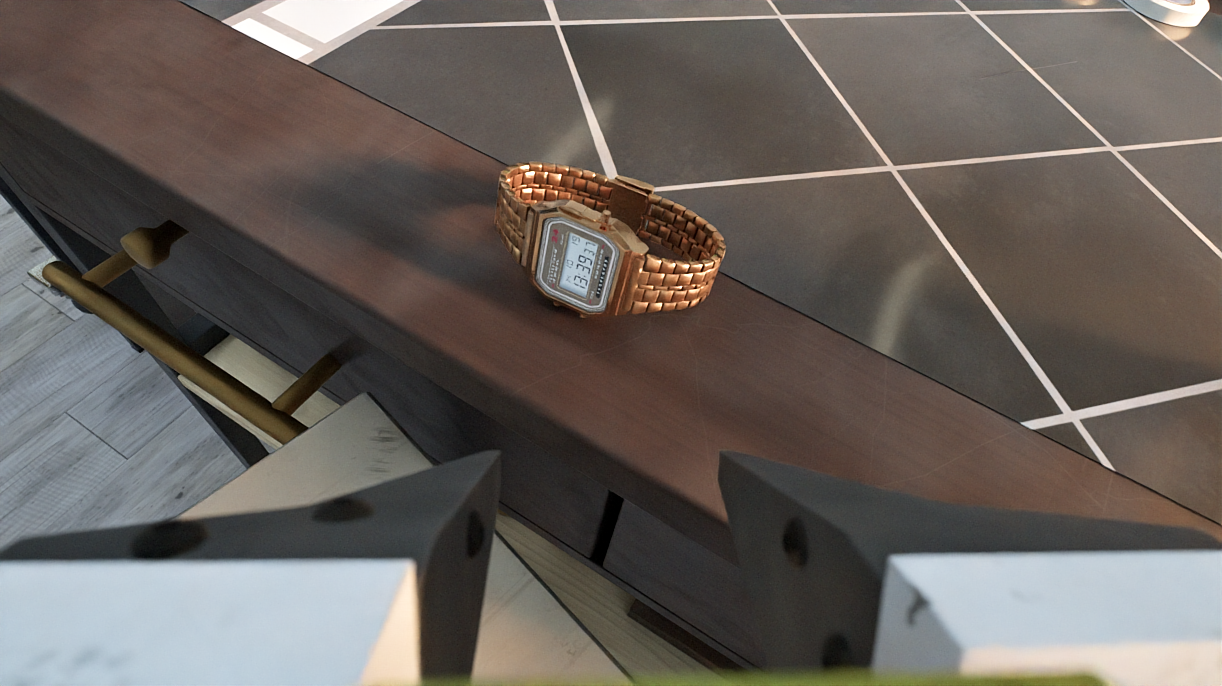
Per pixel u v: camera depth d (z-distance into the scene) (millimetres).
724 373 200
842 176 262
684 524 184
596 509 261
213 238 228
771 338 210
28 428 1019
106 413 1048
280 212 218
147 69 255
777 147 269
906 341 215
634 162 253
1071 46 353
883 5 356
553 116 264
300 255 208
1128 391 213
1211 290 247
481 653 196
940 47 335
